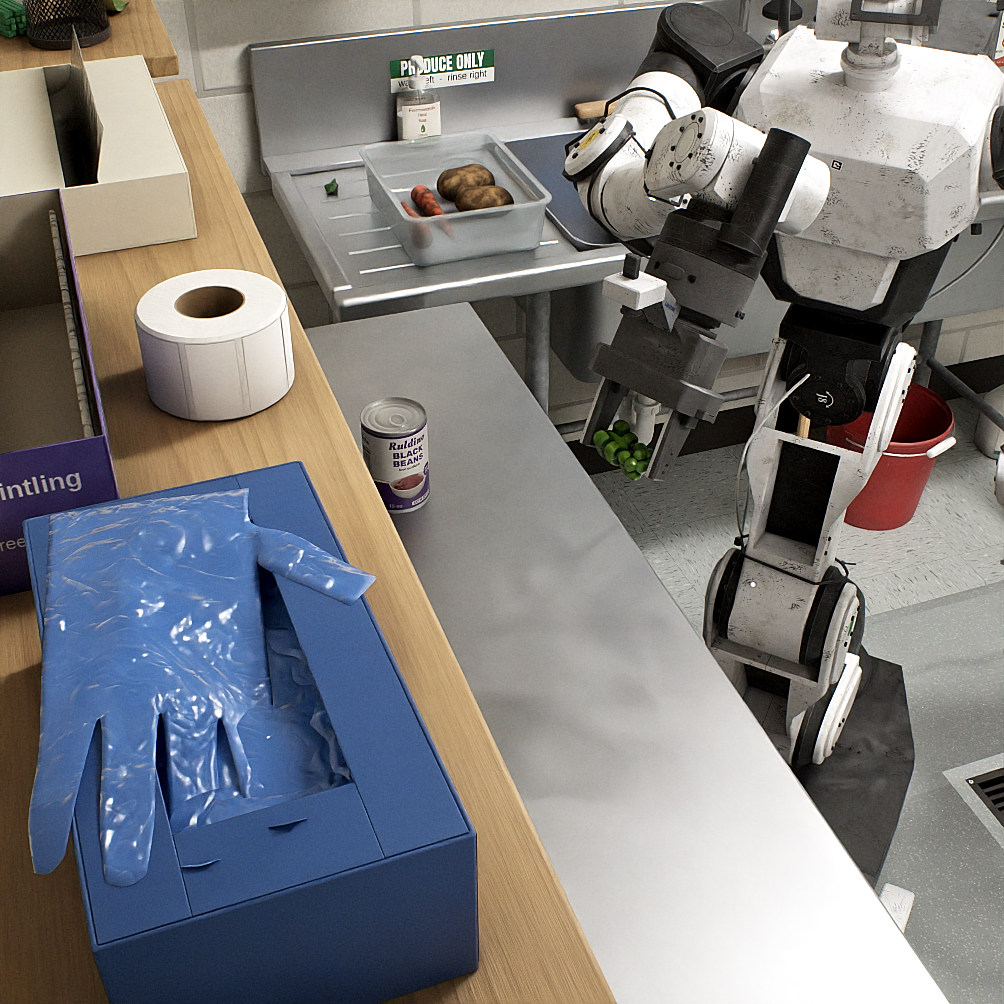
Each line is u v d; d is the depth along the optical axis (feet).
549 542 4.830
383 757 1.420
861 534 9.611
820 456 5.589
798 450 5.625
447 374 5.777
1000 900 7.017
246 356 2.331
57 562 1.684
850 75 4.410
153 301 2.395
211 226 3.060
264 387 2.392
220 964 1.303
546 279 6.636
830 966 3.402
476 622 4.479
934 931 6.864
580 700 4.183
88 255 2.941
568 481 5.136
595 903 3.564
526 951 1.505
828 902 3.563
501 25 7.791
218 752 1.482
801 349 5.475
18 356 2.575
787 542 5.780
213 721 1.497
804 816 3.804
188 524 1.739
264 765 1.466
